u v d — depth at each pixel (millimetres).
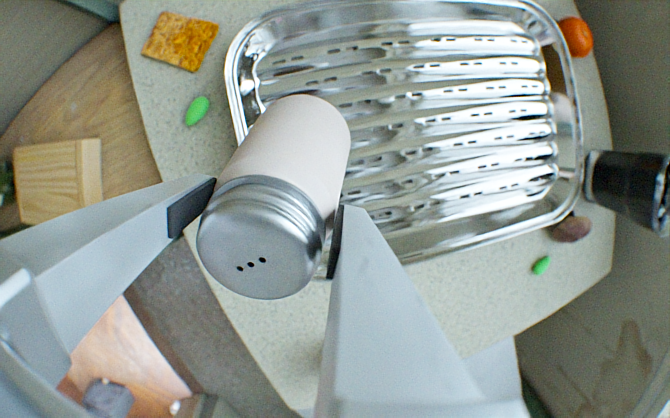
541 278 299
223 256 79
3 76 161
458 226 265
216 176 251
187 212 83
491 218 264
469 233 257
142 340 1273
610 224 290
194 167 248
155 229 69
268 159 91
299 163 93
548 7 216
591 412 394
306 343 300
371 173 256
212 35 214
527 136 250
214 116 238
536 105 243
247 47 208
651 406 200
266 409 1420
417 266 283
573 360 504
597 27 232
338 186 113
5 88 182
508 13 209
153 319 1238
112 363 1324
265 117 128
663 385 183
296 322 292
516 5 197
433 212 267
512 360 476
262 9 215
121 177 293
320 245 85
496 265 289
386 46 226
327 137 121
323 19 210
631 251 304
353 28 223
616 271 348
